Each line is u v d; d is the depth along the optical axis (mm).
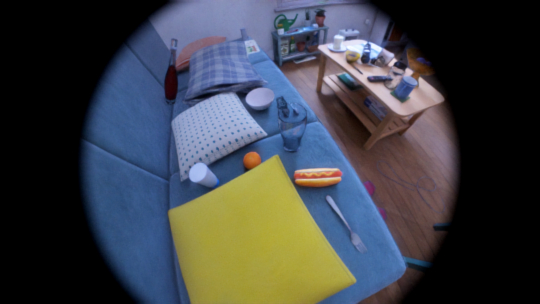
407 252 648
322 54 988
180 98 799
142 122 533
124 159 410
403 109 608
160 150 598
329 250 308
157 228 433
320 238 317
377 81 711
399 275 313
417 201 759
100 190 293
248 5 1105
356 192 433
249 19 1217
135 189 406
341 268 290
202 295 262
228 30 1248
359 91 1049
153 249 382
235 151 568
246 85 637
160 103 706
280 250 286
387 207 779
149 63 686
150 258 358
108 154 350
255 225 315
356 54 820
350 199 426
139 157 467
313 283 259
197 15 1045
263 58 886
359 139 1015
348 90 1066
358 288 315
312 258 282
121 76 462
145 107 575
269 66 823
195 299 266
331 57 878
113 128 385
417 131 980
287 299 249
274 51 1547
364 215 399
